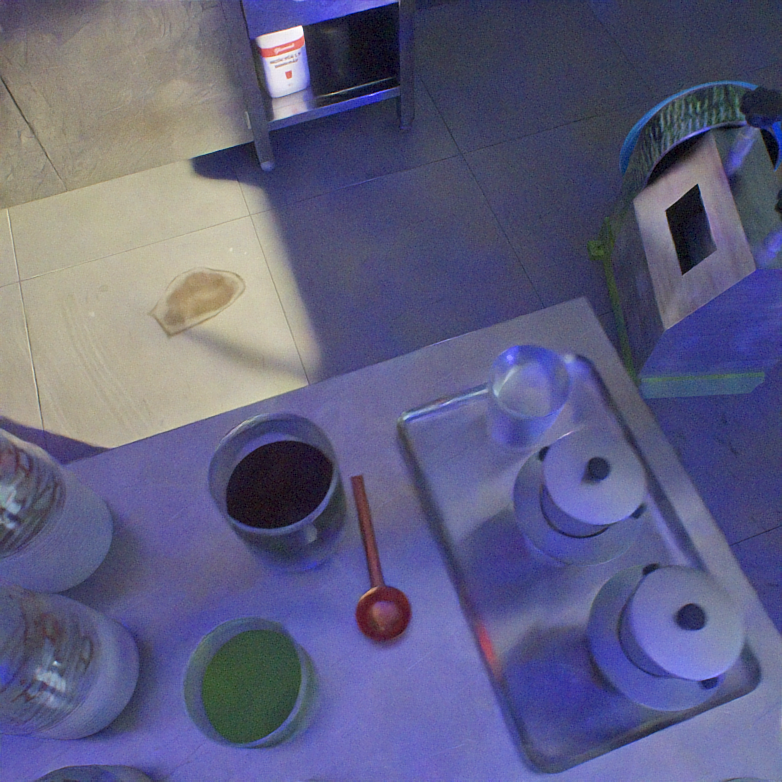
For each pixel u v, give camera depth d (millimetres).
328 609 611
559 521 519
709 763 555
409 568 625
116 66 1567
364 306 1794
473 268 1839
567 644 592
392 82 1909
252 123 1838
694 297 1373
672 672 438
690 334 1442
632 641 472
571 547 529
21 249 1891
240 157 2017
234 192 1963
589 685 578
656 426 679
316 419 688
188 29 1552
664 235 1469
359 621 589
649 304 1501
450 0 2292
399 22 1738
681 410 1655
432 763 559
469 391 685
